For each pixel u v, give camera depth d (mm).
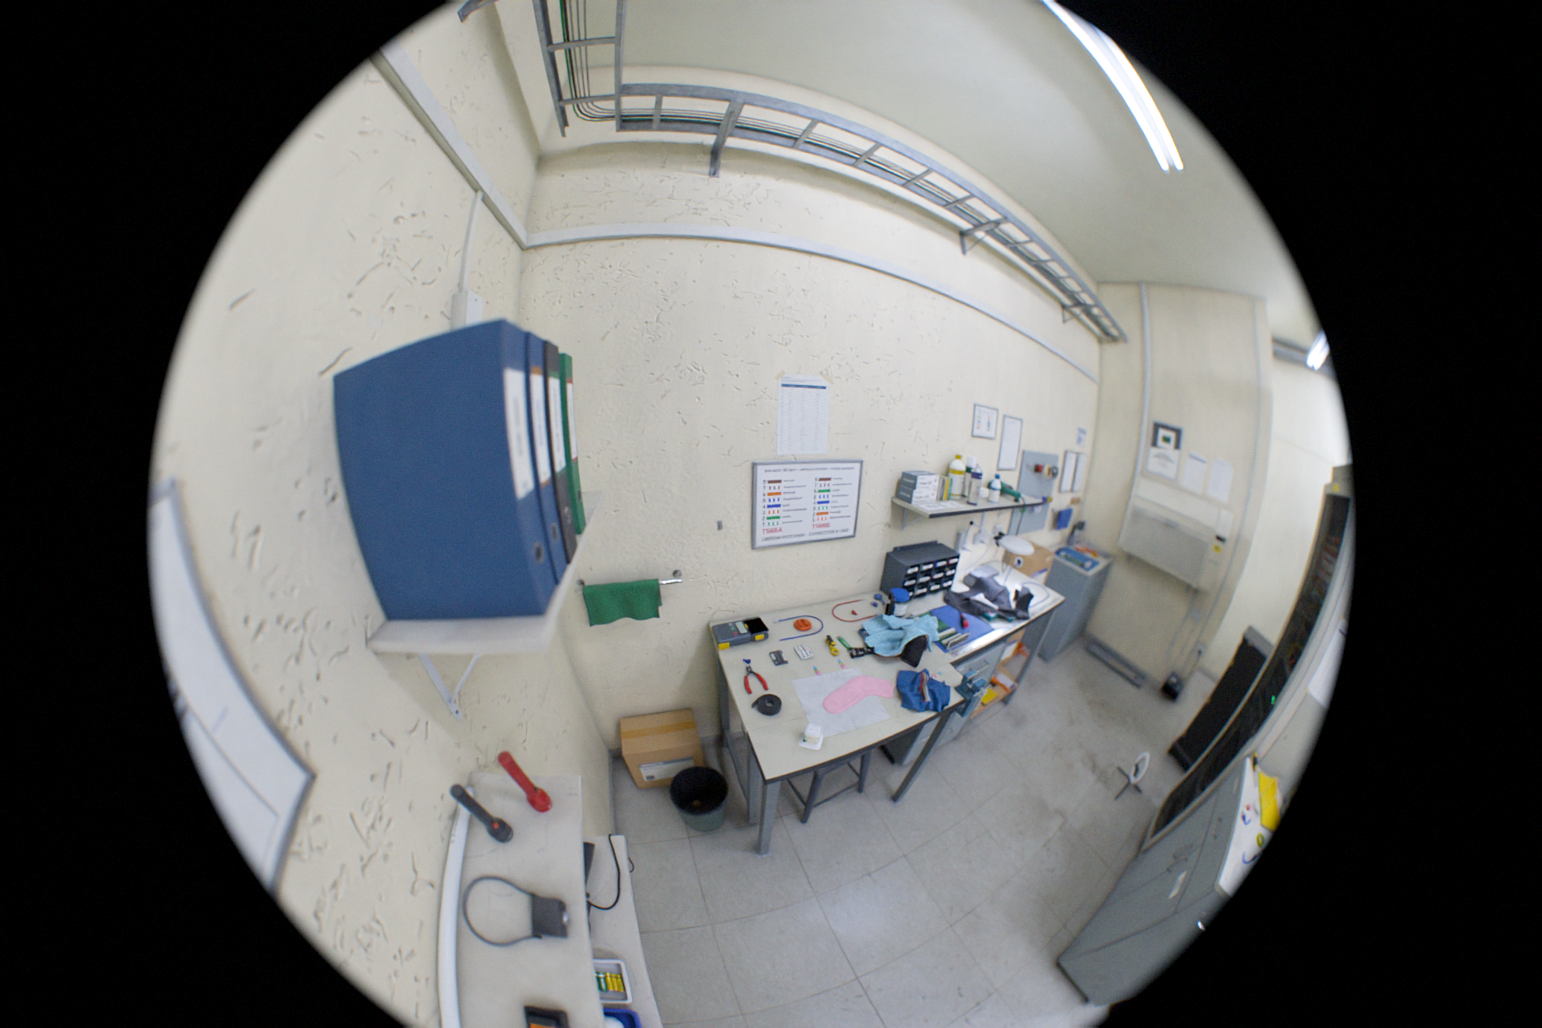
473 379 255
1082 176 512
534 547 360
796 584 1455
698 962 553
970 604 1398
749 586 1389
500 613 345
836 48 355
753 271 967
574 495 588
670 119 541
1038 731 1440
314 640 147
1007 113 406
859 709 933
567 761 901
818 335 1112
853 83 552
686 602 1330
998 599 1427
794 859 1034
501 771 495
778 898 853
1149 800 574
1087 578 1691
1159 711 1078
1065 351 1548
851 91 608
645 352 976
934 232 1051
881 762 1510
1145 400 1377
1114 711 1315
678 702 1509
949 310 1213
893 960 493
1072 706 1521
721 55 432
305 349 112
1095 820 712
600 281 844
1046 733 1403
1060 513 1998
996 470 1630
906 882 841
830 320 1102
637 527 1170
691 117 544
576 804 397
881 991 363
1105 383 1750
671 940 638
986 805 1105
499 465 295
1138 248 706
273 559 101
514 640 314
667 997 376
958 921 578
